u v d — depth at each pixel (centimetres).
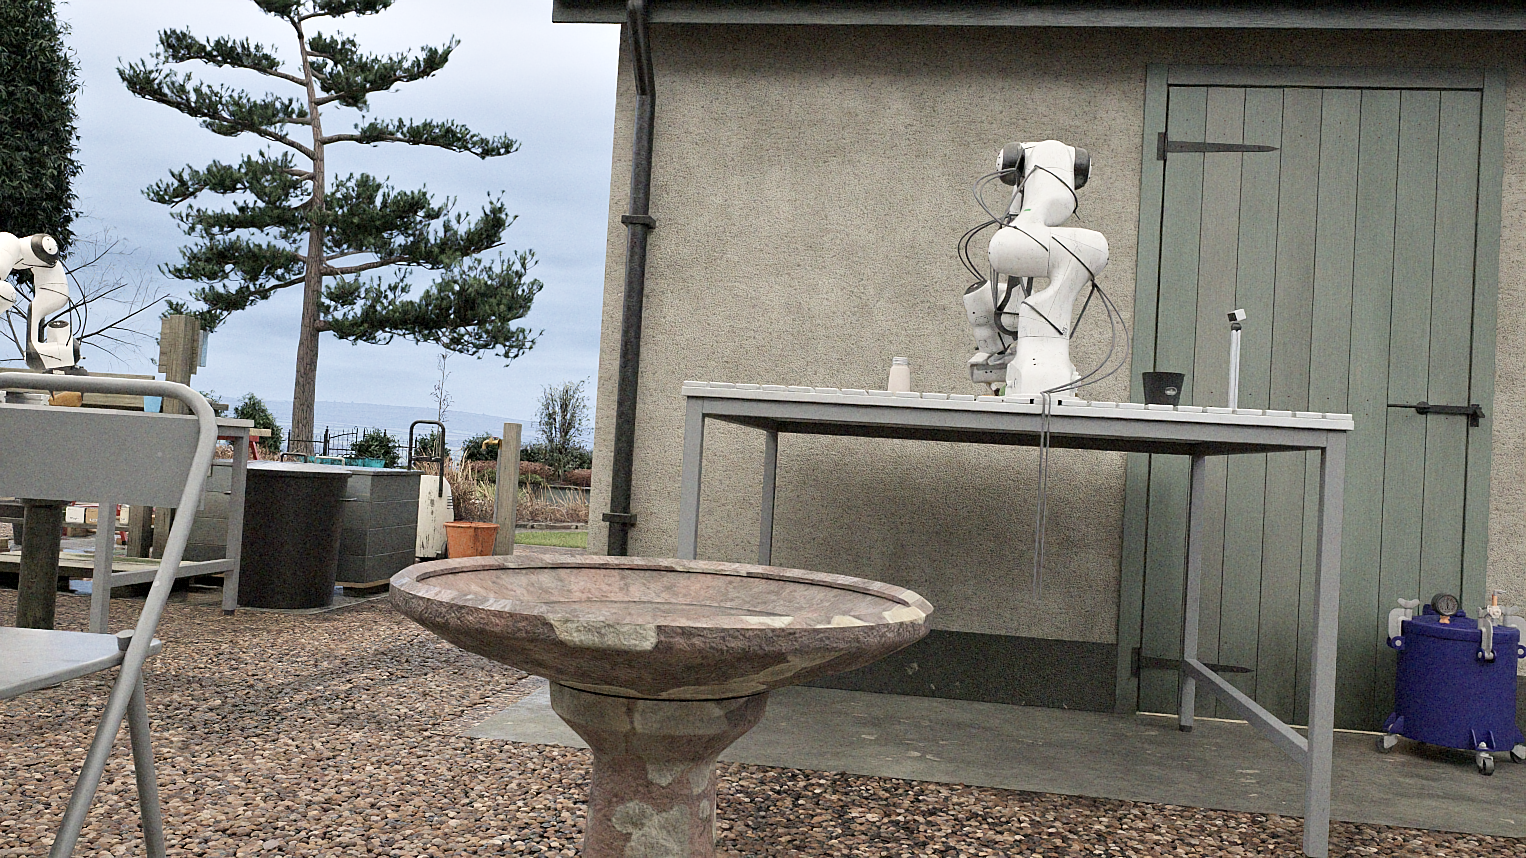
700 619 78.6
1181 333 382.8
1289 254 379.2
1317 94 380.0
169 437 160.1
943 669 389.2
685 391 258.0
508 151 2882.2
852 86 402.0
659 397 407.0
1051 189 265.2
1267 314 379.4
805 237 402.2
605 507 408.1
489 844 218.8
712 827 97.5
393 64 2796.2
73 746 268.0
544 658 81.5
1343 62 380.6
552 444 2542.2
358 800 240.7
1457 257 372.3
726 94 407.9
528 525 1080.6
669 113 410.4
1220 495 379.3
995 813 258.9
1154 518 381.8
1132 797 280.7
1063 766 306.9
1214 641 377.8
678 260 407.9
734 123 407.1
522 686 367.5
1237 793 290.3
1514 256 371.4
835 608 109.4
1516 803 296.9
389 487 563.8
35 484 162.0
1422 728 338.0
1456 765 335.7
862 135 400.9
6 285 420.8
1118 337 386.9
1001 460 390.5
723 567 119.5
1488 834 267.5
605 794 95.4
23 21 1746.2
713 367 404.8
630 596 115.4
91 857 201.2
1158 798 281.2
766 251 403.9
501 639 80.4
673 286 407.8
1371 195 376.5
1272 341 379.0
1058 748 327.1
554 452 2547.5
